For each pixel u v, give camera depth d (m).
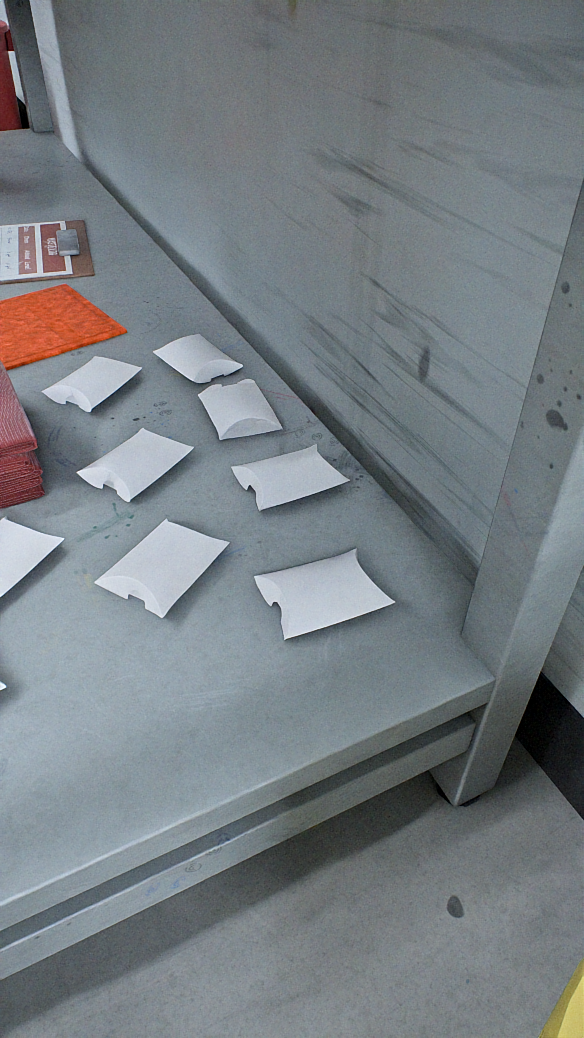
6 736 0.456
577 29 0.412
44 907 0.403
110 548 0.588
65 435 0.708
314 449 0.666
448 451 0.655
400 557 0.586
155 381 0.789
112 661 0.502
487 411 0.587
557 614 0.473
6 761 0.443
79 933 0.449
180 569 0.547
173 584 0.537
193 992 0.523
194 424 0.727
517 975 0.534
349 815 0.625
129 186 1.389
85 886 0.410
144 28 1.060
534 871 0.592
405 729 0.479
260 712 0.472
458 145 0.529
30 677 0.490
